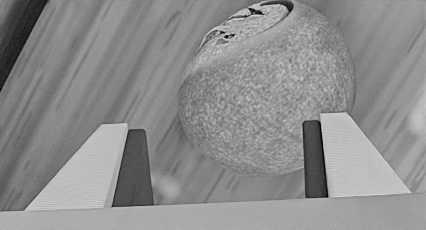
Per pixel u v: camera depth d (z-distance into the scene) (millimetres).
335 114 127
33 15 218
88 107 204
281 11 173
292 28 167
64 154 207
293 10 170
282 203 71
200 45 195
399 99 184
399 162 185
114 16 200
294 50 166
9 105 210
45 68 206
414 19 181
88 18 202
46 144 208
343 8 185
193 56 177
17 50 222
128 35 200
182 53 196
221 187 197
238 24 174
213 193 198
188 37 196
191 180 199
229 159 173
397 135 185
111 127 128
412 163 185
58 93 206
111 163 119
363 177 112
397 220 68
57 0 204
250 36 169
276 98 165
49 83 206
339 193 109
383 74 184
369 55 185
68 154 207
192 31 195
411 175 185
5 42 215
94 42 202
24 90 208
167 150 200
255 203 71
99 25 201
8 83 210
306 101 166
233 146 170
